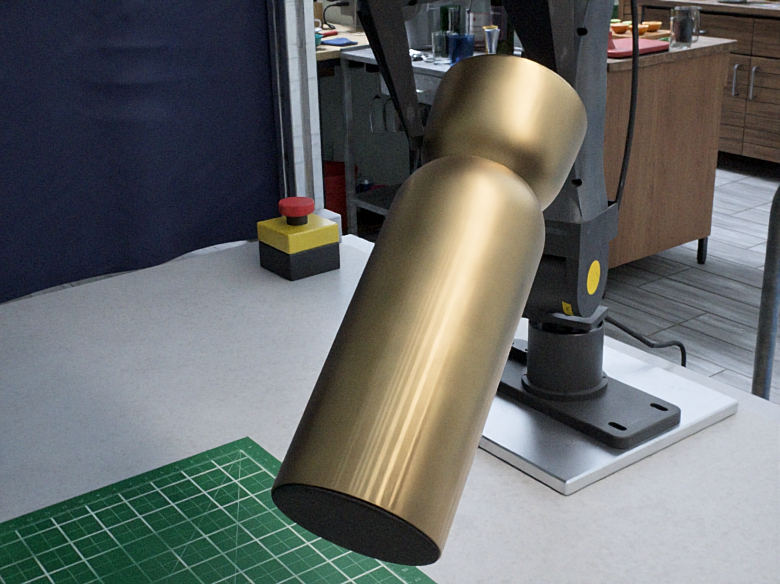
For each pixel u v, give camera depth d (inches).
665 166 140.72
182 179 49.54
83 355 40.15
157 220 48.82
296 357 39.37
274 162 52.08
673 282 145.30
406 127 18.01
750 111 189.19
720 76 142.31
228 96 49.89
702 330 130.00
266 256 47.97
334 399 15.27
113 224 47.92
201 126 49.61
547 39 18.50
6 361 39.87
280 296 45.19
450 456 15.11
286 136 50.97
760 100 187.02
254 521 29.17
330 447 14.78
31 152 44.81
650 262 152.94
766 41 183.30
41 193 45.60
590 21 28.85
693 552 27.40
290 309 43.79
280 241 46.60
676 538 28.00
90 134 46.28
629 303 138.81
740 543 27.70
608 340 40.18
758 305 136.76
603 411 32.82
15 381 38.22
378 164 165.63
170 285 46.87
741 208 175.44
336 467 14.57
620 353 37.64
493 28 126.16
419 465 14.73
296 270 46.73
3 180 44.24
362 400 15.04
